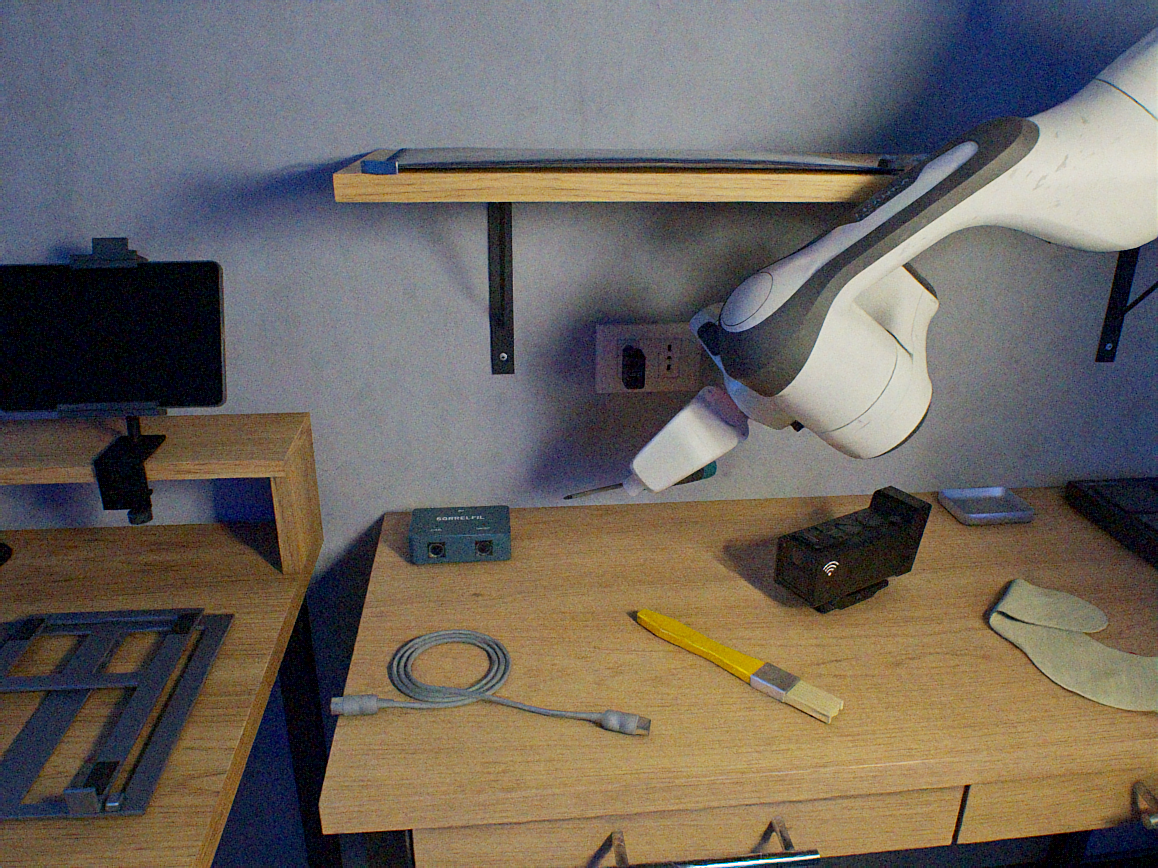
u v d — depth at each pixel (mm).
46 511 956
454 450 982
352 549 1013
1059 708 687
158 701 683
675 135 882
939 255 959
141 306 780
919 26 867
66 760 619
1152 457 1088
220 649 749
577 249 914
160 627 768
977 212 561
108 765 597
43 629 761
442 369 946
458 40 828
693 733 659
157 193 848
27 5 775
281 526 848
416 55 828
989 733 660
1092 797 712
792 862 639
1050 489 1076
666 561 902
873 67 878
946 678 723
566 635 777
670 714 679
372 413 955
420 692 695
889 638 777
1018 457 1066
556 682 715
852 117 894
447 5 815
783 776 623
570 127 868
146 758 616
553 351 952
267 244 878
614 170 651
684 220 915
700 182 635
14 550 902
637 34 843
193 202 855
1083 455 1076
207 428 883
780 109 883
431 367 944
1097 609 818
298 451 877
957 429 1042
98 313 776
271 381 930
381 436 966
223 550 910
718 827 676
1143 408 1060
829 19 856
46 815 564
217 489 968
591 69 850
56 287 772
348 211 875
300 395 939
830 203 925
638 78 858
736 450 1020
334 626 1049
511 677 720
